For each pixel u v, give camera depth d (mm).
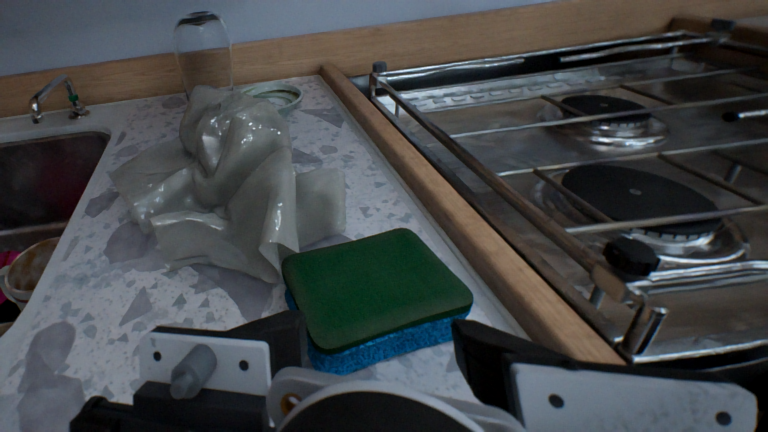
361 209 323
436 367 204
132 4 661
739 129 440
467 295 205
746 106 480
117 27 676
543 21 609
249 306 252
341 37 603
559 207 351
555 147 450
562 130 470
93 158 580
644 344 222
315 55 614
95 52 694
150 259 301
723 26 537
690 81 555
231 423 102
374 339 197
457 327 151
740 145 364
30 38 676
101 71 606
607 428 84
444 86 562
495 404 129
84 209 375
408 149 364
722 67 546
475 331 142
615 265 224
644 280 222
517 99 499
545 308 207
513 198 307
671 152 364
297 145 432
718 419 79
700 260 287
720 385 81
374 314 203
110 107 615
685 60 583
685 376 86
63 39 680
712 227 294
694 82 551
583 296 264
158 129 515
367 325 197
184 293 268
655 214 310
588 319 251
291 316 169
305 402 82
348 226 307
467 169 433
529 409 89
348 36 603
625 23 619
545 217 280
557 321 201
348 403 73
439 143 489
